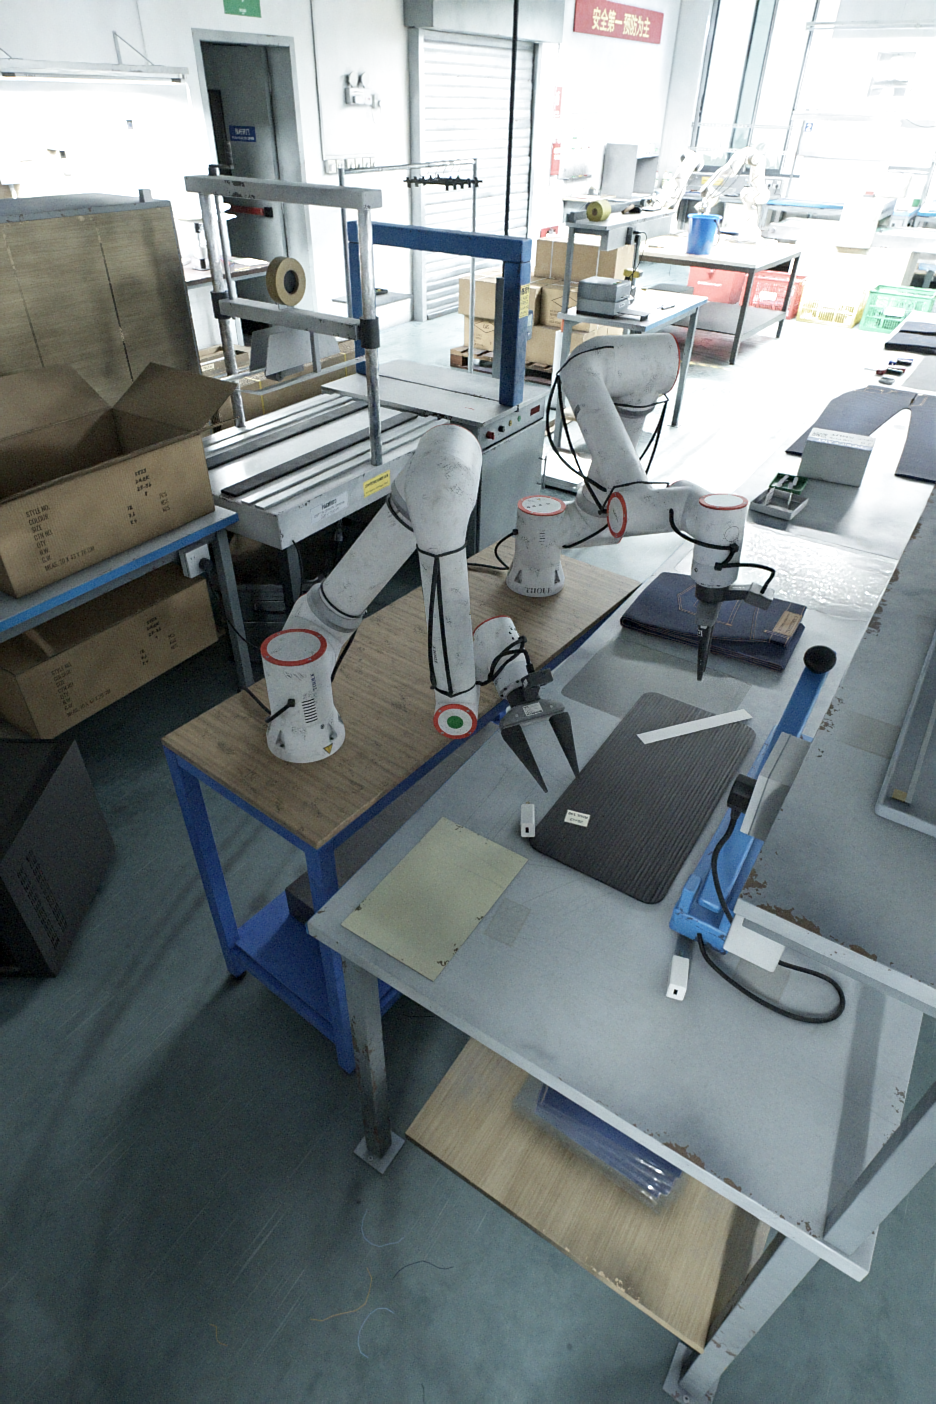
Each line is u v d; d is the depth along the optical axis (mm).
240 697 1613
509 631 1450
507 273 3160
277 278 2673
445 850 1286
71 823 2029
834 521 2331
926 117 9333
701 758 1473
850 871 685
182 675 3017
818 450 2540
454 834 1314
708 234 6466
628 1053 1019
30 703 2266
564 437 5214
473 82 7316
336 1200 1594
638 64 9728
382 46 6340
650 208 4772
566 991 1088
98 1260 1506
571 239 4297
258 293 6917
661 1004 1075
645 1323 1443
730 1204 1401
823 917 645
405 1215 1575
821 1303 1471
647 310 4634
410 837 1309
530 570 1933
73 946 2056
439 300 7946
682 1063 1009
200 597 2668
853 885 672
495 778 1426
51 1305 1449
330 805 1372
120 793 2506
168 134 5139
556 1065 1004
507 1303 1463
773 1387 1374
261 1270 1497
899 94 9509
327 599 1438
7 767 1953
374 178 6766
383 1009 1790
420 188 7132
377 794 1396
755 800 841
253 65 5834
